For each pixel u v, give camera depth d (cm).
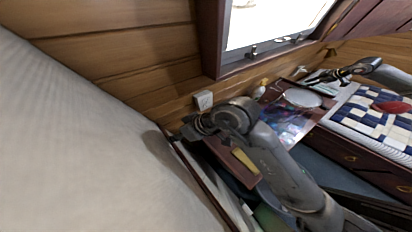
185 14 17.4
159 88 26.5
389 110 88.8
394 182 79.3
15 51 9.2
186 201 14.3
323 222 12.8
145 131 21.8
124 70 18.8
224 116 12.7
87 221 5.1
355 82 129.1
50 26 11.5
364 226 13.8
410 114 91.1
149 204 8.9
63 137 7.1
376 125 82.3
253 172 39.2
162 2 14.8
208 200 22.2
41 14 10.7
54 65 12.6
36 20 10.8
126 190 8.1
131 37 15.9
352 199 46.5
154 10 15.0
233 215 30.6
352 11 38.8
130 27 15.0
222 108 12.9
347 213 15.1
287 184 14.0
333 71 48.0
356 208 43.4
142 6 14.1
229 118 12.4
